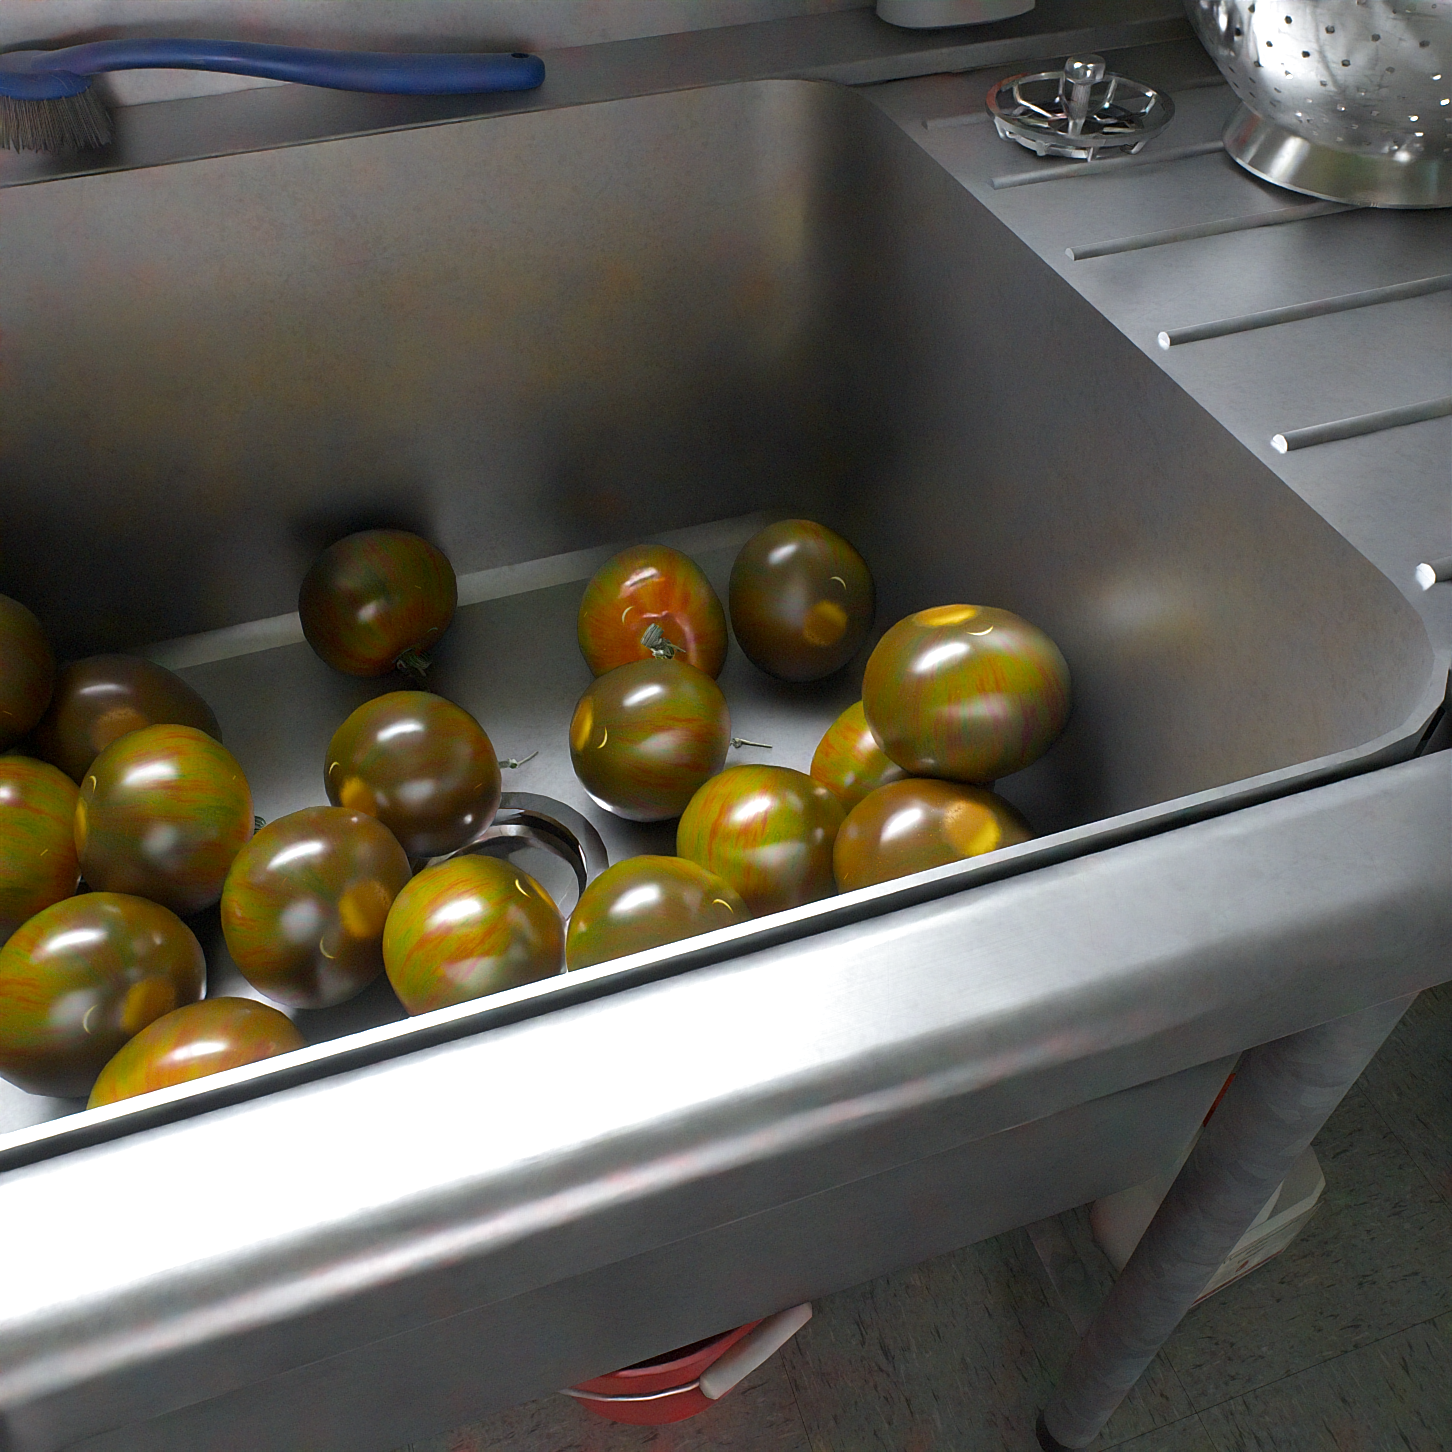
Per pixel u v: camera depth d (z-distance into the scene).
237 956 0.531
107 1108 0.242
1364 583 0.352
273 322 0.615
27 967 0.495
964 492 0.592
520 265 0.635
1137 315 0.465
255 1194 0.229
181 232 0.573
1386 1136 1.161
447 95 0.599
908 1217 0.423
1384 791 0.290
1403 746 0.305
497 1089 0.242
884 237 0.609
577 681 0.713
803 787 0.543
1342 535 0.356
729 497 0.781
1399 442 0.406
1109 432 0.459
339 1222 0.226
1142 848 0.281
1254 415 0.418
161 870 0.543
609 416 0.713
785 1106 0.241
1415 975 0.284
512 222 0.618
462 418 0.685
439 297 0.633
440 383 0.666
